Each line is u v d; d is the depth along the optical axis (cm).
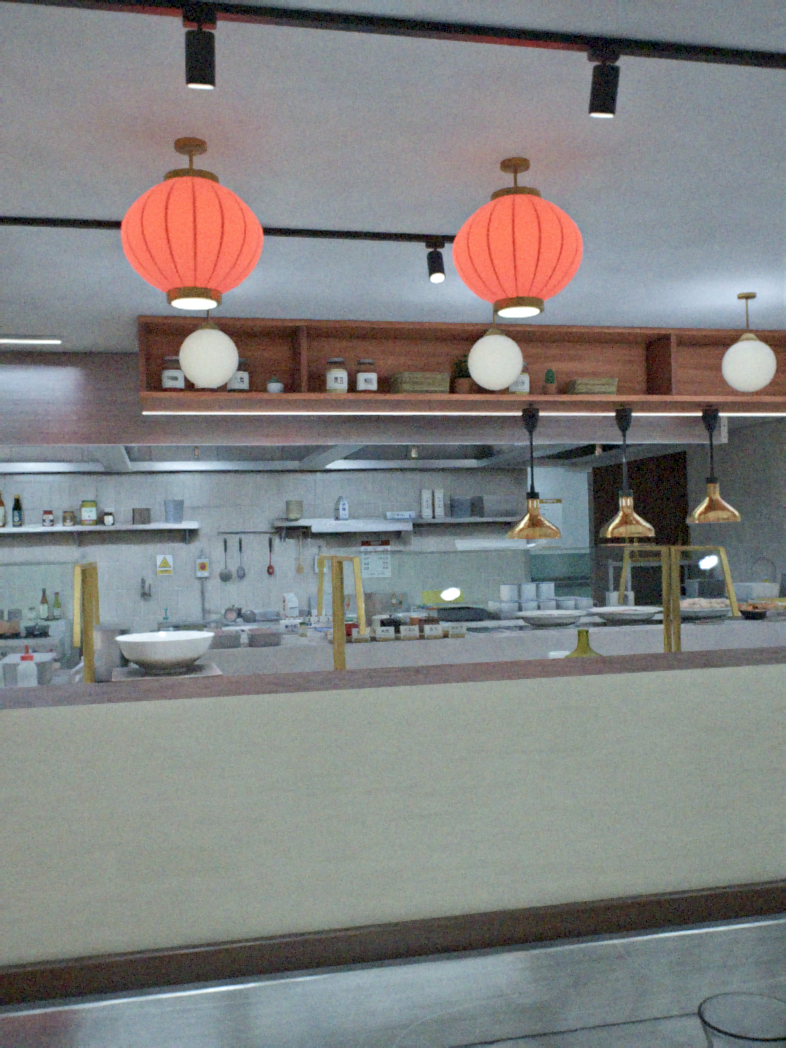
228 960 92.1
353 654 496.7
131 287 443.0
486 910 99.0
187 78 212.8
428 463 833.4
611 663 110.8
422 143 290.9
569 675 102.1
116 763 91.6
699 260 423.1
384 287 454.4
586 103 266.8
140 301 468.5
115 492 794.8
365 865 96.4
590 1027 98.0
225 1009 90.2
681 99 265.9
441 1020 94.5
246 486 817.2
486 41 227.7
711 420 577.7
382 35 228.2
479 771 99.1
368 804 96.6
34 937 89.8
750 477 953.7
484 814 99.1
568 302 492.8
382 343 553.8
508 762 99.7
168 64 239.3
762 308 517.1
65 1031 87.2
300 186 323.3
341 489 834.2
